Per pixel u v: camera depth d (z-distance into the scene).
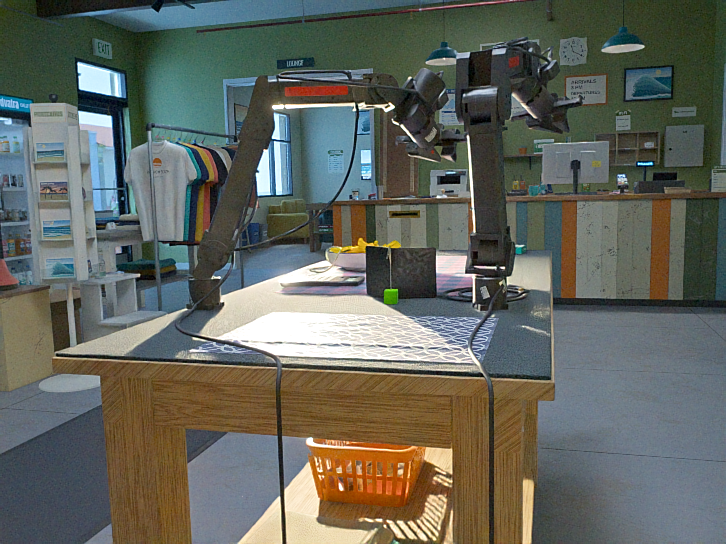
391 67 8.151
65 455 2.691
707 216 5.385
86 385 3.639
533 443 2.015
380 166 7.874
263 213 13.087
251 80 8.626
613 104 7.554
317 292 1.486
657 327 4.777
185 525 1.097
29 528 2.106
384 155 7.840
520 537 0.883
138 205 4.746
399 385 0.845
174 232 4.747
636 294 5.601
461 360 0.876
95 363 0.961
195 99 8.878
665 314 5.233
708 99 7.298
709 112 7.312
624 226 5.560
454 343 0.971
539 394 0.800
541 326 1.075
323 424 0.934
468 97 1.155
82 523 2.129
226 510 2.201
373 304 1.319
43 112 3.490
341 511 1.622
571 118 7.688
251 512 2.182
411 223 6.026
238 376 0.903
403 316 1.184
